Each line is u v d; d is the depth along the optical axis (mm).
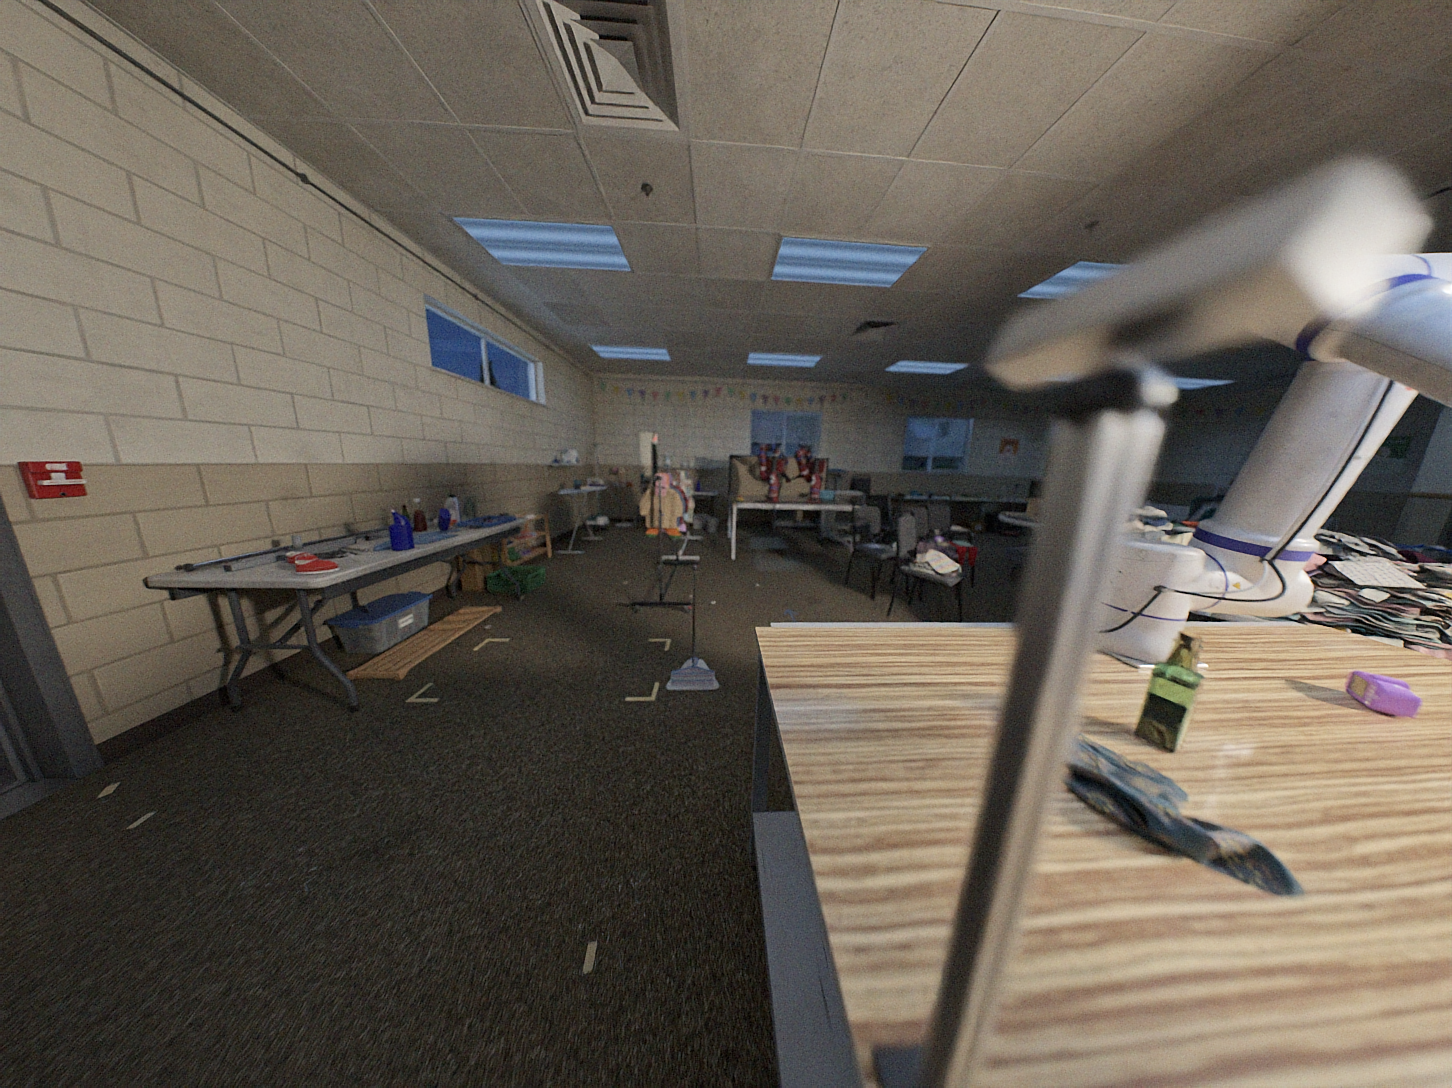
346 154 1714
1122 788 412
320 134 1602
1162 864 361
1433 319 435
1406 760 503
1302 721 584
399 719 1489
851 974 277
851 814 409
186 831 1007
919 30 1178
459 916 851
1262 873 345
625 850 1016
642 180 1869
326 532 1938
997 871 157
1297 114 1376
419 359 2525
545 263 2680
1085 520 123
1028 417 6611
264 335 1635
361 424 2119
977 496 6706
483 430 3253
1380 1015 256
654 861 990
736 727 1514
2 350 998
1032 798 147
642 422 6229
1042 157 1647
